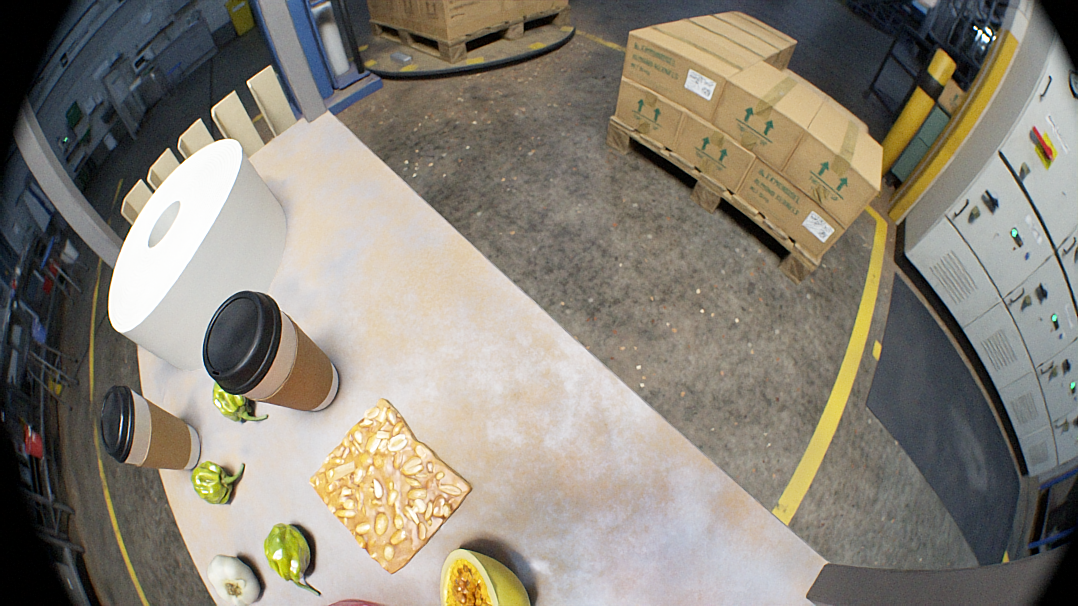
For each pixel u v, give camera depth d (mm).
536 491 218
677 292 1126
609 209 1277
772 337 1061
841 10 7818
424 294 283
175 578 471
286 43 292
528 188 1313
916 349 1039
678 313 1091
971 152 692
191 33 2509
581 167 1379
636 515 211
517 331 271
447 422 237
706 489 218
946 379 964
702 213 1295
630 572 192
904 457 830
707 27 1128
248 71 2249
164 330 174
